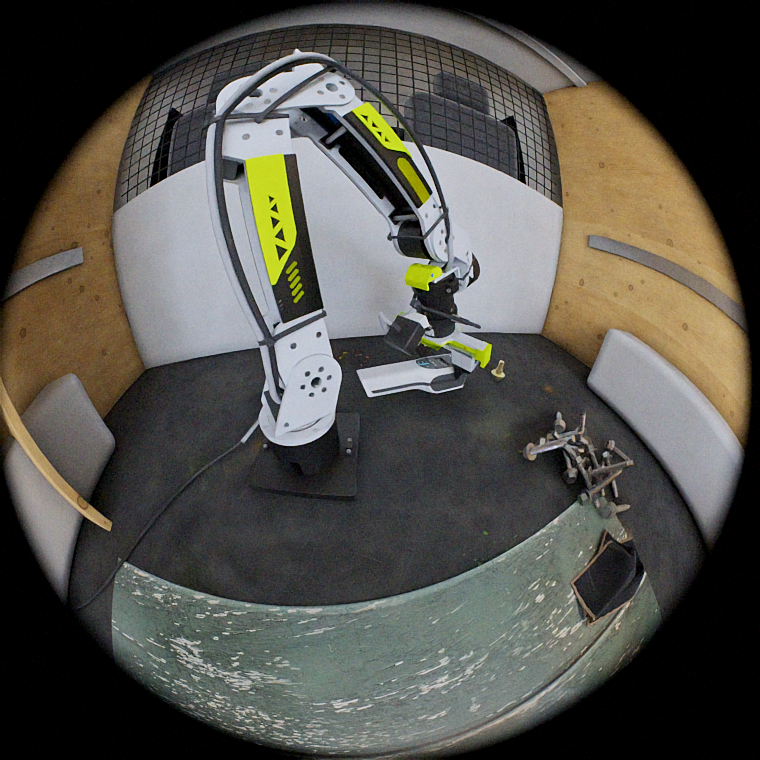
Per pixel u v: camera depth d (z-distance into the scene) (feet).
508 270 1.921
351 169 0.515
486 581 0.454
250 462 0.877
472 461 0.907
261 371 1.551
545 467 0.818
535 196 1.383
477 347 0.948
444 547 0.593
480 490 0.776
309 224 1.405
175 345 1.634
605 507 0.488
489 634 0.281
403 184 0.479
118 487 0.528
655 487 0.416
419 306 0.942
